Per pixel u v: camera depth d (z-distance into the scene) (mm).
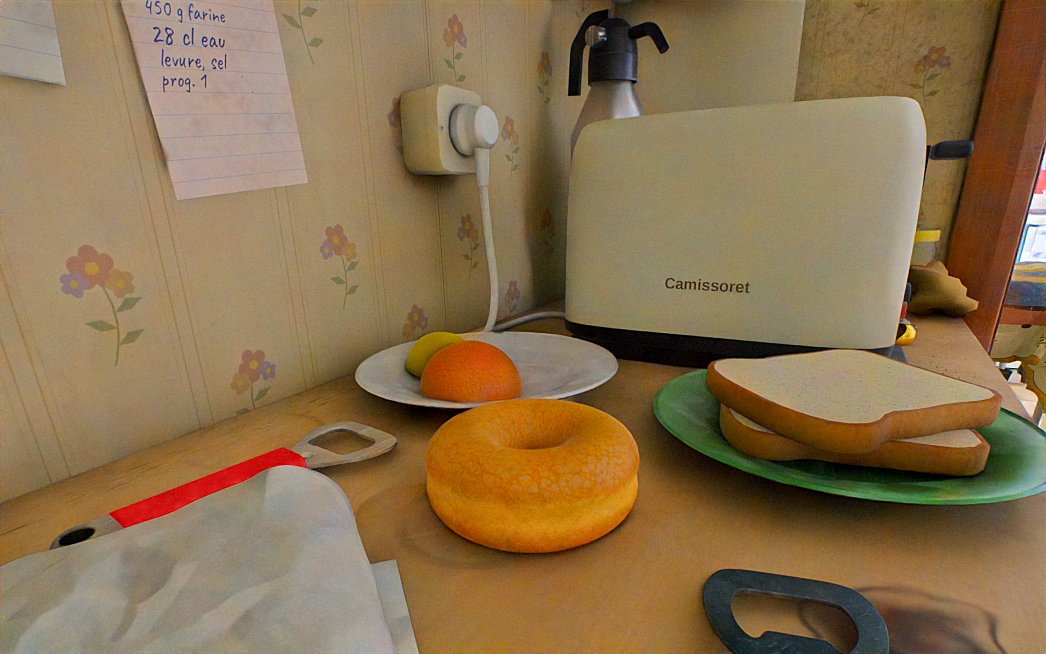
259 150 361
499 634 181
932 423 244
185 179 324
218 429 359
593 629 181
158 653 140
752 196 377
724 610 176
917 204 354
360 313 467
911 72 663
